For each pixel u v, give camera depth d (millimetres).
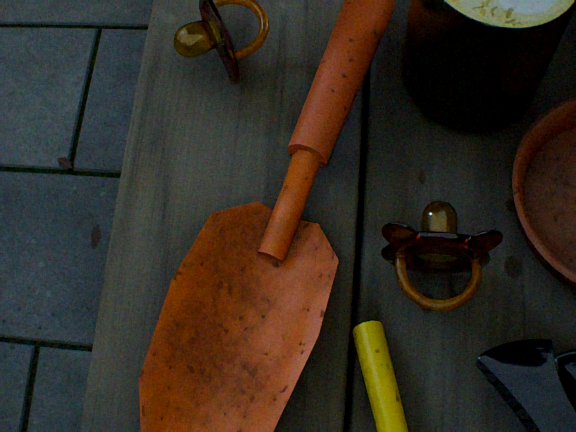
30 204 1394
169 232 445
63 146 1430
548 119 434
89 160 1418
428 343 417
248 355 412
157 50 488
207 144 463
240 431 393
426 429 401
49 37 1516
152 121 470
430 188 447
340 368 414
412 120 463
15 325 1317
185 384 403
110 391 415
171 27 493
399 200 446
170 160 461
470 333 418
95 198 1392
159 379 396
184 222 447
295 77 476
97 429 409
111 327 428
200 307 412
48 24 1534
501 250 433
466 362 412
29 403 1275
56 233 1372
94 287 1335
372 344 401
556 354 411
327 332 421
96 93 1466
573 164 443
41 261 1355
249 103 471
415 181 449
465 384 408
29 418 1263
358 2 446
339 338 420
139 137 467
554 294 422
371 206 445
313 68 478
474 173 449
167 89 477
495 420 401
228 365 411
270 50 483
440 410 404
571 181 439
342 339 420
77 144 1436
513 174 423
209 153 461
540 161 444
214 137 464
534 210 434
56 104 1462
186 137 465
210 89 476
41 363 1293
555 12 361
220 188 453
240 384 406
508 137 456
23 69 1494
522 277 427
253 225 434
